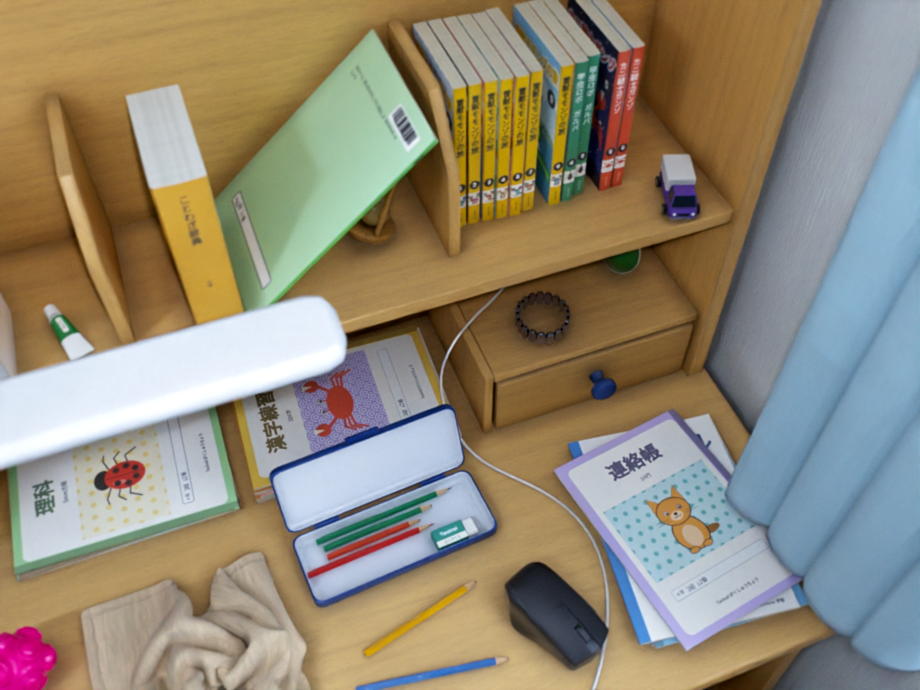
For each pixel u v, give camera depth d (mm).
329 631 1022
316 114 947
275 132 989
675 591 1029
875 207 629
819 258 971
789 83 890
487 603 1041
